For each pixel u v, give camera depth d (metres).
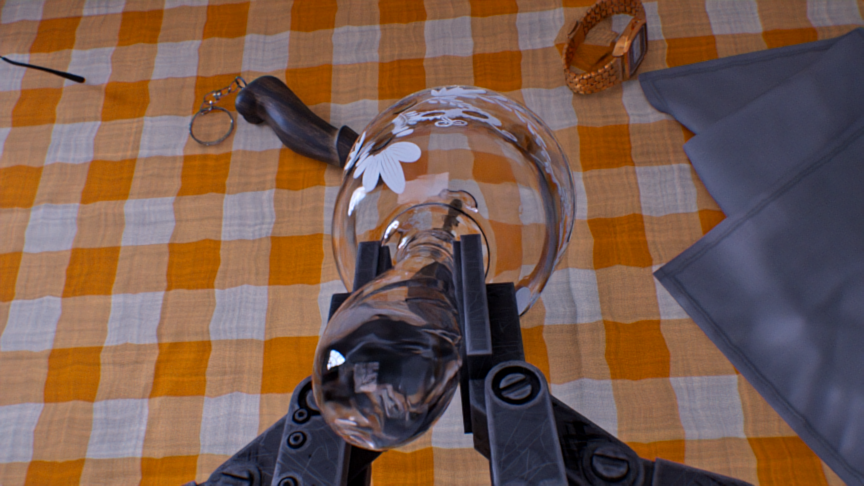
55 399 0.381
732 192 0.380
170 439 0.365
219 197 0.422
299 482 0.112
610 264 0.381
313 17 0.477
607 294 0.374
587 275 0.380
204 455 0.360
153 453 0.363
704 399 0.347
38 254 0.421
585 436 0.120
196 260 0.408
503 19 0.460
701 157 0.389
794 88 0.397
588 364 0.360
